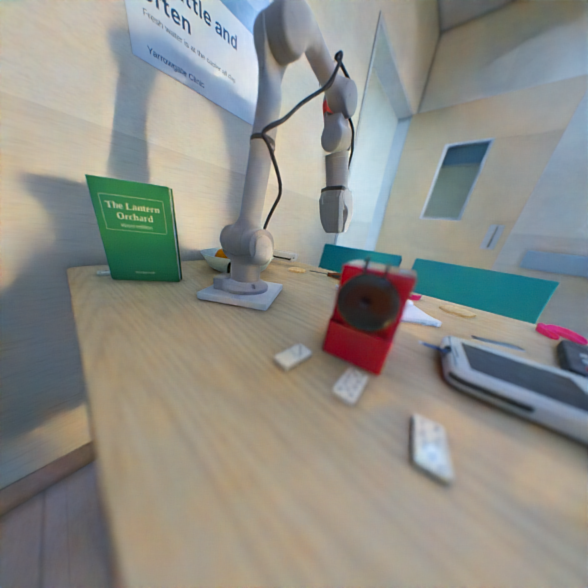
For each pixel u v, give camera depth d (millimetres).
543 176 1476
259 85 319
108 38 418
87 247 499
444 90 1723
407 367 251
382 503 119
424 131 1732
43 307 477
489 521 117
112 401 161
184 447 135
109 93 444
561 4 1284
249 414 164
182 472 122
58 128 409
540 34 1358
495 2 1415
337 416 172
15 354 468
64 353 534
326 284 597
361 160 2295
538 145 1354
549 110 1296
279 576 90
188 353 228
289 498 116
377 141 2146
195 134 593
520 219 1596
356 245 2558
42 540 514
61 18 371
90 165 458
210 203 695
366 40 1018
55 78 387
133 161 511
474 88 1607
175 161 578
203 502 110
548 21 1327
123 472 119
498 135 1461
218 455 133
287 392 191
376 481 130
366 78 1122
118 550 92
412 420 172
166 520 102
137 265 425
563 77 1335
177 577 87
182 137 572
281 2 269
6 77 351
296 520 108
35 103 380
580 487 141
